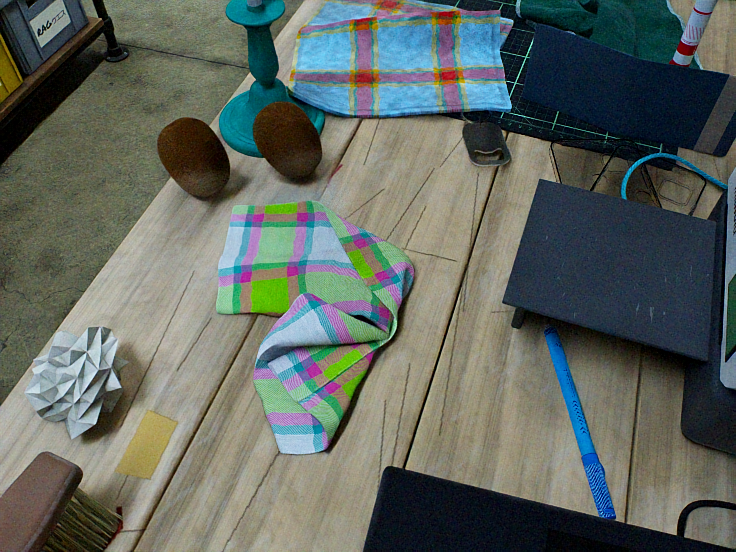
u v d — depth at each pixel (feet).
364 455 1.369
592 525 1.220
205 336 1.558
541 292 1.391
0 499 1.119
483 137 1.962
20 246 5.561
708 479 1.324
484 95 2.086
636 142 1.963
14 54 6.023
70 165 6.194
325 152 1.962
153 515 1.296
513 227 1.765
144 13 7.890
